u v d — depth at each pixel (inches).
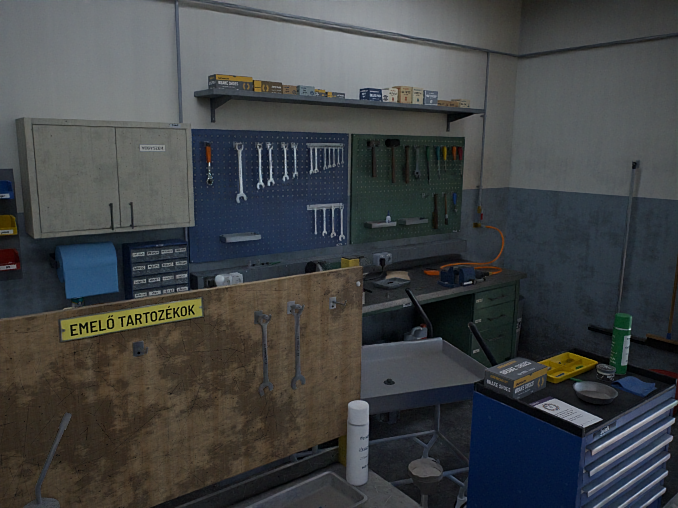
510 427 78.62
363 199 162.68
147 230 126.96
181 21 124.27
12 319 43.87
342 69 152.17
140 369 50.75
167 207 118.82
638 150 166.64
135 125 112.27
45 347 45.62
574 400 80.21
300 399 62.42
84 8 112.34
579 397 79.67
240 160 134.69
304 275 60.13
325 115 151.17
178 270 126.92
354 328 65.63
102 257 113.77
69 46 111.79
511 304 172.16
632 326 173.39
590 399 78.00
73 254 110.89
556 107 186.17
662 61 158.94
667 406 82.74
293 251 151.79
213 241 136.26
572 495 71.85
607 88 172.09
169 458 53.87
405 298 141.26
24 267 113.10
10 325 43.83
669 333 162.28
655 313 167.50
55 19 109.60
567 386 84.93
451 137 180.80
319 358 63.15
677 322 162.83
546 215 193.20
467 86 182.79
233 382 56.85
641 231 168.33
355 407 63.84
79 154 106.90
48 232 106.40
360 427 63.83
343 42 151.00
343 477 66.90
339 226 158.91
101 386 48.86
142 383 51.07
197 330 53.55
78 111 114.61
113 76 117.58
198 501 58.98
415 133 172.12
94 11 113.51
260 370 58.60
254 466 60.06
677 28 155.05
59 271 112.78
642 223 167.86
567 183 185.79
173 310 51.69
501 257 208.11
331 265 140.75
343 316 64.32
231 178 136.53
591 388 82.32
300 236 151.40
